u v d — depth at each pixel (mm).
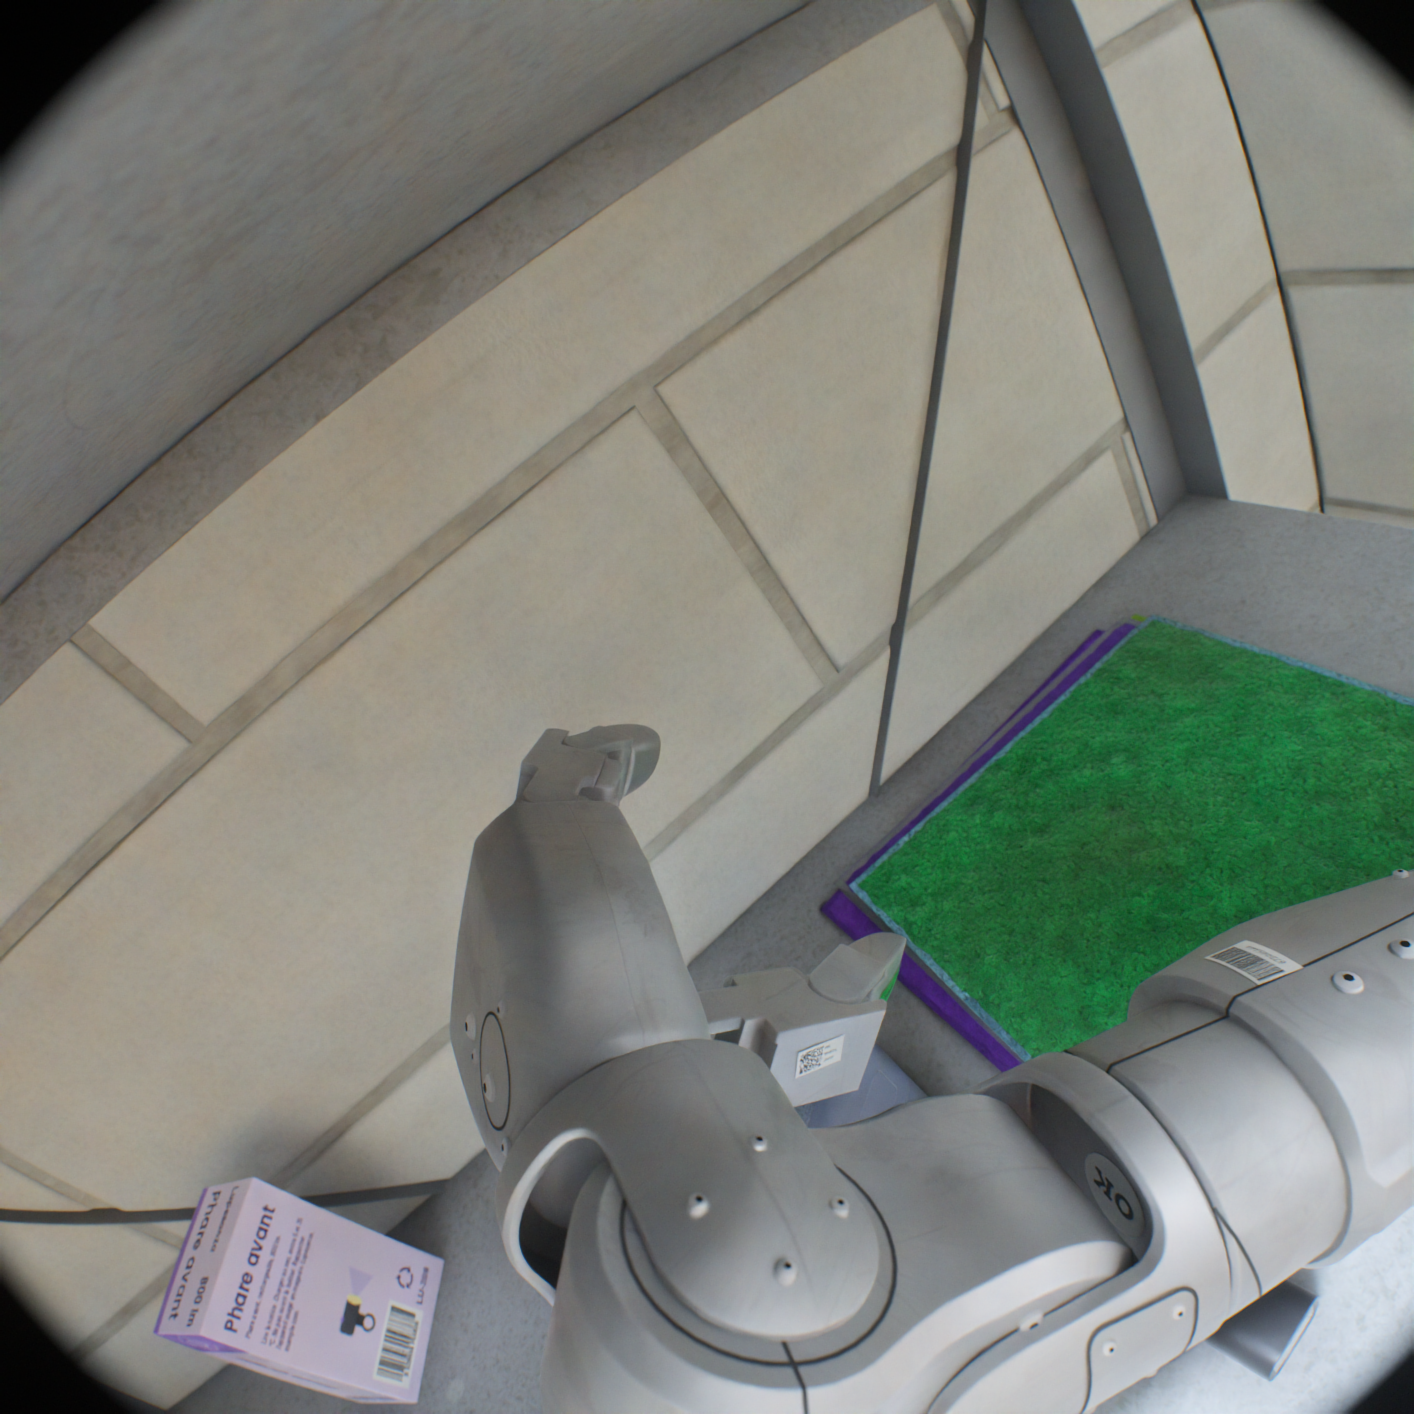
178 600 309
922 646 490
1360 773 336
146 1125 372
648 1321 99
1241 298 515
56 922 325
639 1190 117
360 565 337
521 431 348
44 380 95
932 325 419
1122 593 514
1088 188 429
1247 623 441
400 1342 374
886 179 380
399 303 299
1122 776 407
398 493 334
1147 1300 116
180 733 328
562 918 164
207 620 317
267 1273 335
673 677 422
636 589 397
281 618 330
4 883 310
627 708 416
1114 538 533
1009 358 447
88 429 144
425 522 343
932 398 430
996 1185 129
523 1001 157
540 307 334
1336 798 335
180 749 328
